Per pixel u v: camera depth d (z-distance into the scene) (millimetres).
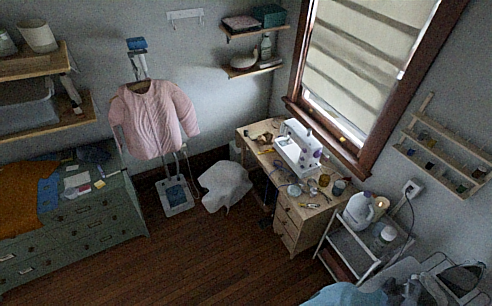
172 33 1889
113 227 2100
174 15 1818
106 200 1879
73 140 2066
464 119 1230
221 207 2461
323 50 1883
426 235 1609
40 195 1757
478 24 1085
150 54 1911
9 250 1774
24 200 1723
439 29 1189
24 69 1370
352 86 1749
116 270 2216
